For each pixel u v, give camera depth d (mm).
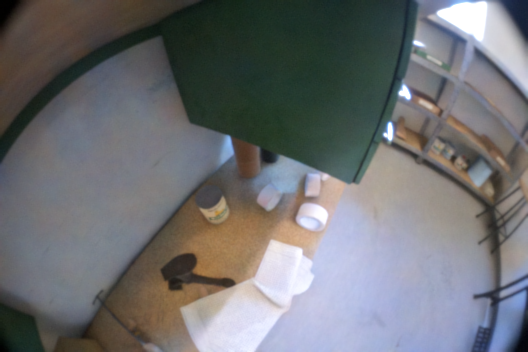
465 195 767
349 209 858
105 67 261
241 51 245
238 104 348
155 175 574
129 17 122
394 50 123
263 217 679
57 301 237
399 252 669
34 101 110
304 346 491
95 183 371
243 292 508
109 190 423
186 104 455
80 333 309
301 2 138
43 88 120
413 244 674
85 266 375
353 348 444
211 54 279
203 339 404
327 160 320
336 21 138
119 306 449
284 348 495
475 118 558
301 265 549
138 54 321
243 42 229
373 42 132
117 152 409
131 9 96
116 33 170
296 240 610
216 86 341
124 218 506
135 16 132
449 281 477
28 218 167
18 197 132
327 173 343
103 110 317
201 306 466
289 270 532
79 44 94
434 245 634
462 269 477
